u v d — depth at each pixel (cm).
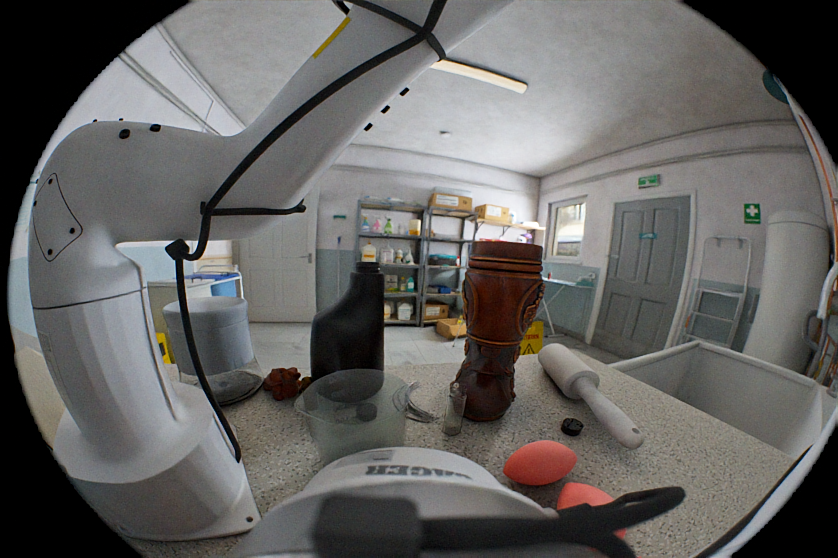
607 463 15.9
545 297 358.4
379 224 282.5
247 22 48.8
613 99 129.9
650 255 203.4
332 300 315.9
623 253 233.7
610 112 149.5
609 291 252.1
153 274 117.2
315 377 23.8
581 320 290.7
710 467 11.4
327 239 295.8
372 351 24.7
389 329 297.0
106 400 5.1
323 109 8.7
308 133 9.5
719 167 118.8
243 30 55.5
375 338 24.9
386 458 6.8
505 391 24.7
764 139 64.3
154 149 5.8
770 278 76.6
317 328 23.3
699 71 54.5
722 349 49.2
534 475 13.4
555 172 323.5
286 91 8.5
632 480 13.3
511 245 26.1
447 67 121.4
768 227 76.1
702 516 6.4
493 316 28.2
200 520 6.1
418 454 7.4
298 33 75.9
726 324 130.9
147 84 44.7
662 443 17.0
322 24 71.9
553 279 323.4
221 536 6.3
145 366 7.8
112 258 6.1
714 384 49.4
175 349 17.6
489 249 27.3
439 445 19.4
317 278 303.6
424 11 5.0
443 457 7.4
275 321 285.1
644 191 199.5
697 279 157.7
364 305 23.9
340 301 24.1
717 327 138.5
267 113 9.3
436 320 322.3
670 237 180.7
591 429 21.2
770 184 78.1
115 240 6.7
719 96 66.2
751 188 96.6
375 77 7.8
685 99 92.4
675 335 176.1
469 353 31.2
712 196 133.6
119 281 6.5
